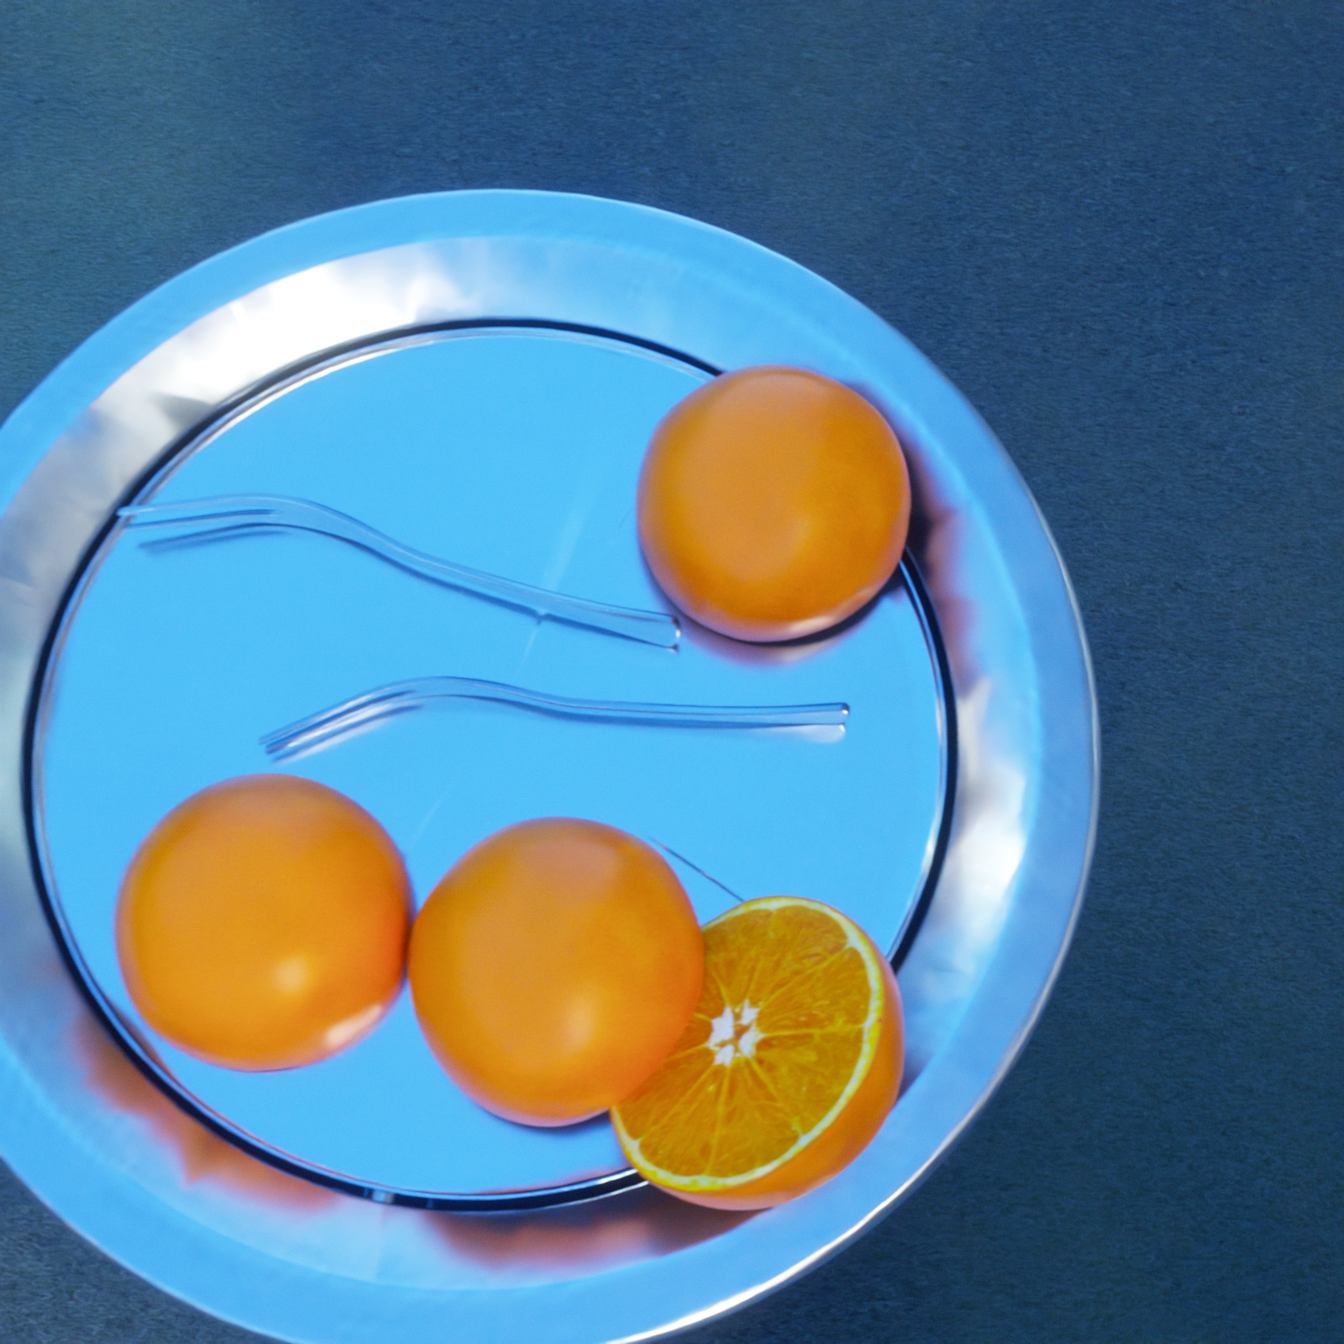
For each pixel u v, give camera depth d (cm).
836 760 44.5
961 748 44.3
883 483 43.6
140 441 46.4
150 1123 40.6
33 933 42.2
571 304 48.1
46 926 42.5
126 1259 38.9
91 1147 39.6
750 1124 37.1
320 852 40.7
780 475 42.9
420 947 40.2
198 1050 41.0
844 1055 36.7
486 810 44.0
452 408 47.8
